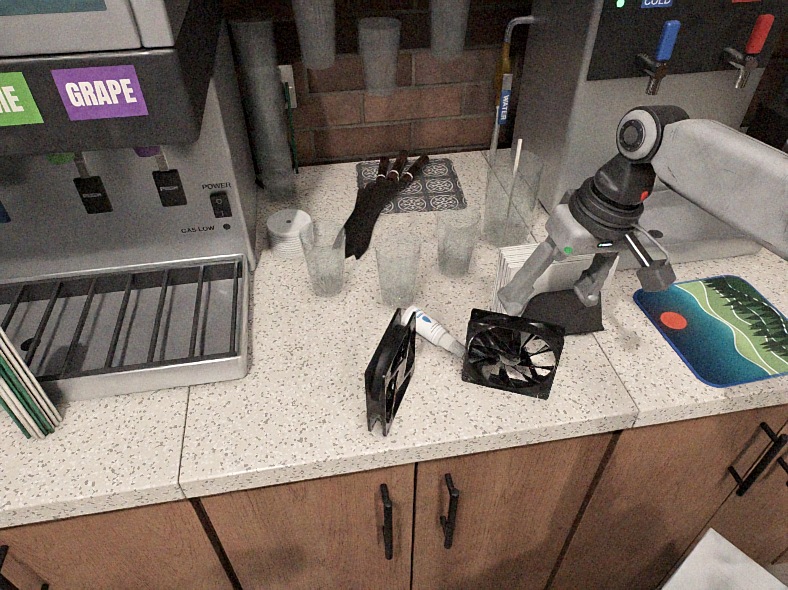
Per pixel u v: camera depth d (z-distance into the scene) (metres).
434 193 1.154
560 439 0.799
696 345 0.832
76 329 0.809
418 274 0.962
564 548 1.091
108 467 0.689
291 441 0.715
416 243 1.028
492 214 1.097
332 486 0.777
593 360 0.814
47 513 0.669
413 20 1.102
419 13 1.096
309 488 0.770
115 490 0.666
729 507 1.075
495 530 0.963
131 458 0.698
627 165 0.502
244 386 0.782
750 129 1.215
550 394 0.768
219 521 0.787
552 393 0.769
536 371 0.799
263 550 0.867
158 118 0.570
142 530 0.768
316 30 1.084
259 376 0.795
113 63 0.529
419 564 1.003
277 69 1.091
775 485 1.043
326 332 0.860
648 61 0.861
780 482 1.037
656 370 0.799
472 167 1.236
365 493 0.805
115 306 0.896
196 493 0.695
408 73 1.170
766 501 1.087
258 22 1.057
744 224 0.413
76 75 0.530
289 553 0.888
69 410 0.753
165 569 0.853
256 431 0.727
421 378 0.791
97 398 0.768
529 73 1.094
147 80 0.544
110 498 0.671
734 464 0.952
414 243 1.028
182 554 0.831
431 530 0.921
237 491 0.745
